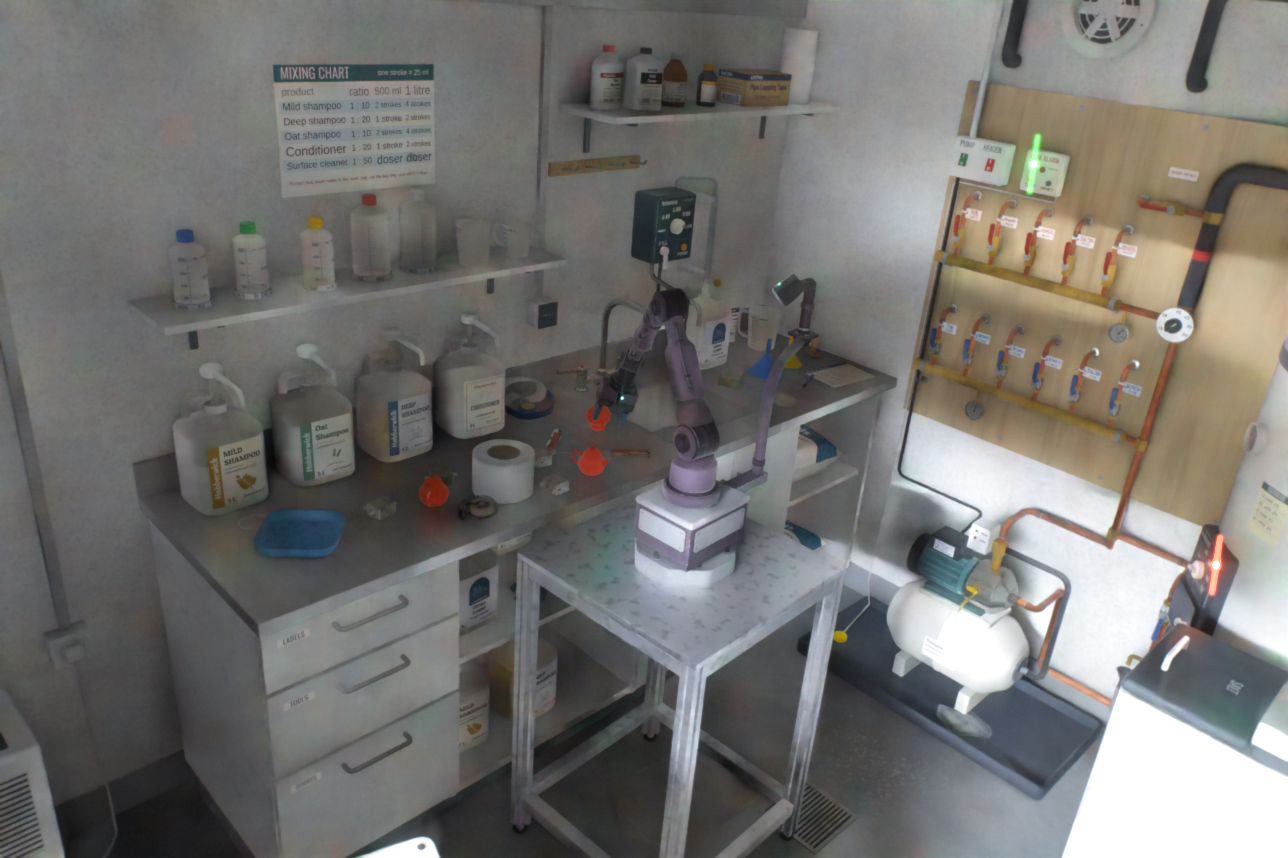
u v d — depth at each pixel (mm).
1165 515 2926
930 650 3214
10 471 2128
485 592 2566
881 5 3182
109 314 2159
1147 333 2824
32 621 2273
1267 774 1860
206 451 2215
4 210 1953
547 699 2880
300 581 2085
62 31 1917
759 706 3187
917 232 3285
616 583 2213
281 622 1980
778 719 3138
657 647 2046
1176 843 2023
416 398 2570
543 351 3104
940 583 3224
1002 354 3045
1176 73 2628
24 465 2141
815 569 2331
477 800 2740
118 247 2124
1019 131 2946
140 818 2595
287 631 2030
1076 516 3126
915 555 3253
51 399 2136
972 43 3000
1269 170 2459
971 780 2962
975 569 3127
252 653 2041
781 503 3244
